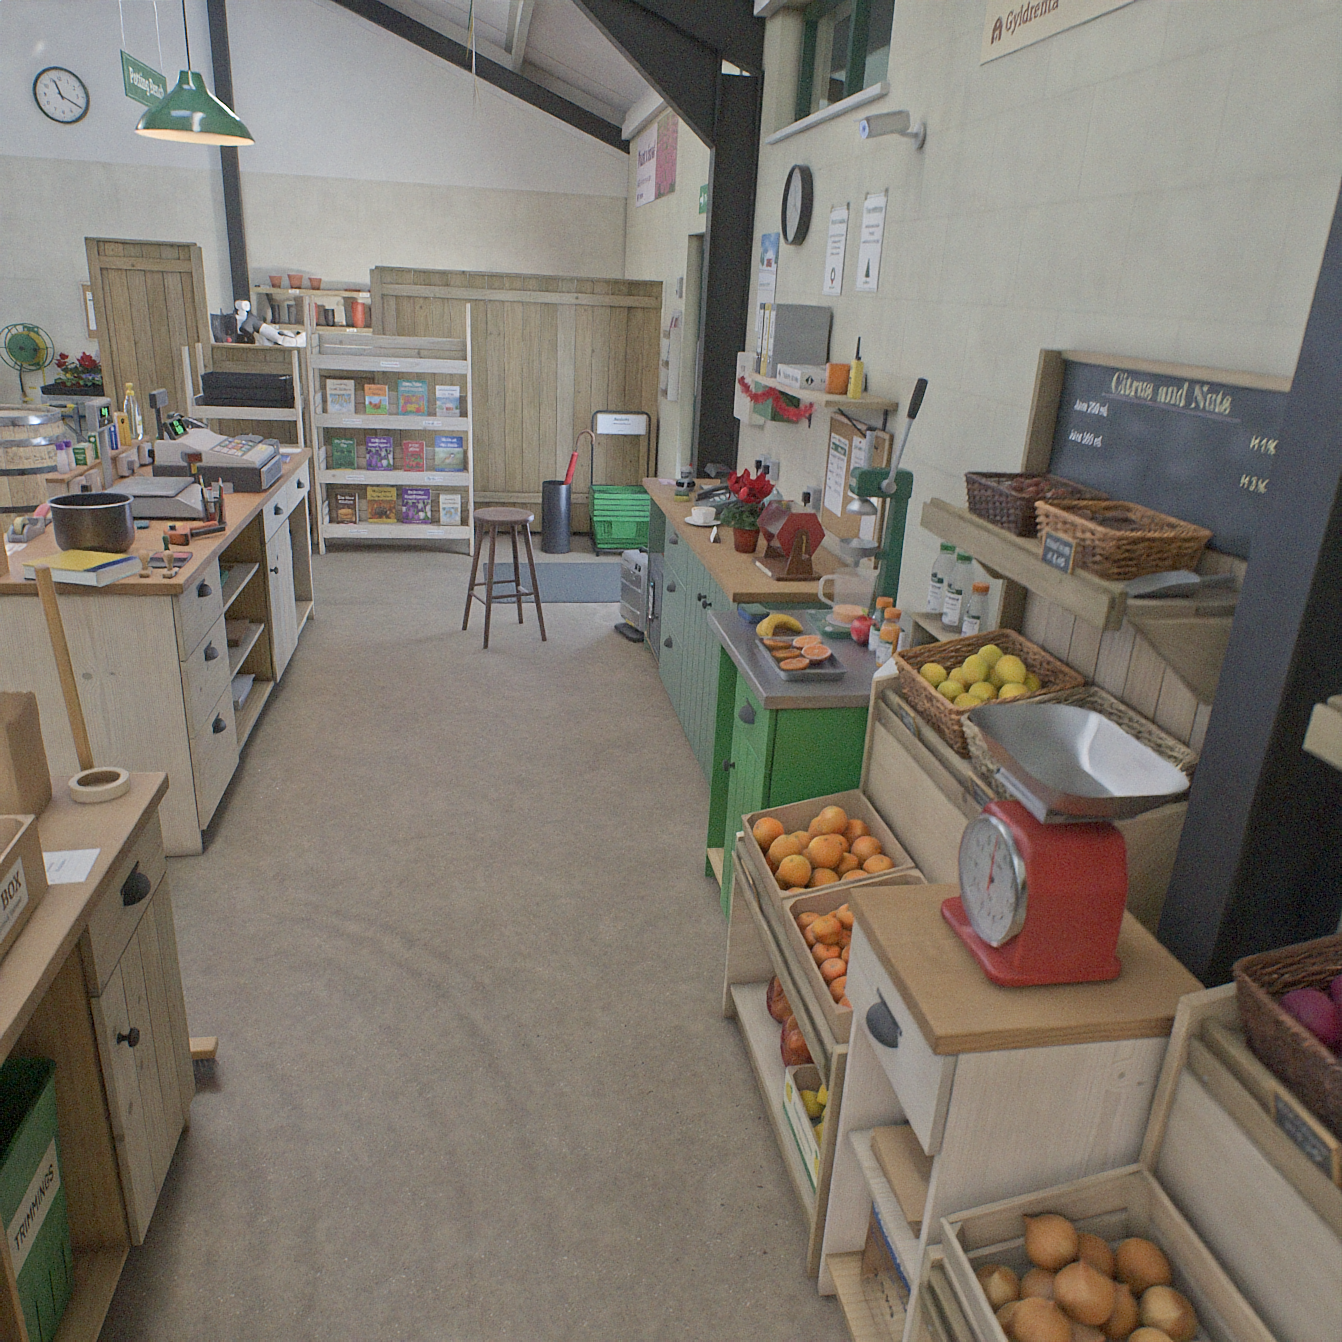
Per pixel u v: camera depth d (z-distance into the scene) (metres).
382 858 3.431
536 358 7.355
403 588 6.333
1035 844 1.449
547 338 7.321
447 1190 2.206
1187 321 1.931
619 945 3.048
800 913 2.216
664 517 5.261
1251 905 1.635
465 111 8.773
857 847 2.412
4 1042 1.358
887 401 3.273
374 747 4.219
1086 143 2.244
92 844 1.800
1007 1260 1.474
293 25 8.358
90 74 8.241
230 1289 1.969
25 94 8.215
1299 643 1.409
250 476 4.270
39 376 8.917
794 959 2.140
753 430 5.029
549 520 7.227
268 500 4.314
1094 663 2.210
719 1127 2.409
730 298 5.122
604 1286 2.014
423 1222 2.129
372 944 2.993
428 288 7.062
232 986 2.789
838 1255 1.980
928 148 3.032
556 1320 1.943
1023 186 2.506
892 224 3.304
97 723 3.186
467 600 5.584
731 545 3.936
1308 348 1.379
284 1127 2.344
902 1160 1.781
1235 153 1.803
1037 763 1.564
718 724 3.238
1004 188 2.597
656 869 3.452
